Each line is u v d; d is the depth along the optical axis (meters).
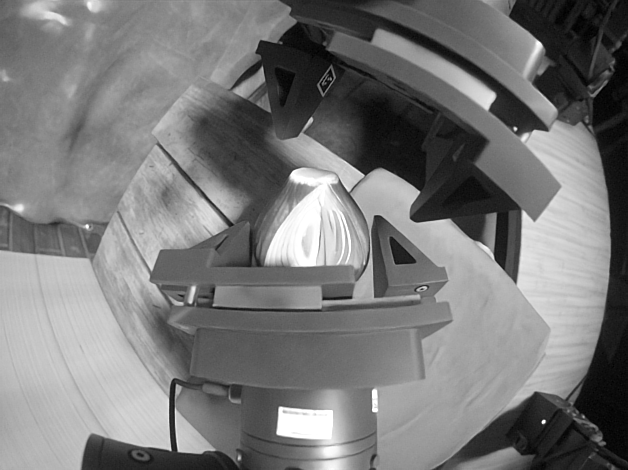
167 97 0.380
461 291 0.207
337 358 0.064
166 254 0.089
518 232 0.237
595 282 0.175
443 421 0.189
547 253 0.215
